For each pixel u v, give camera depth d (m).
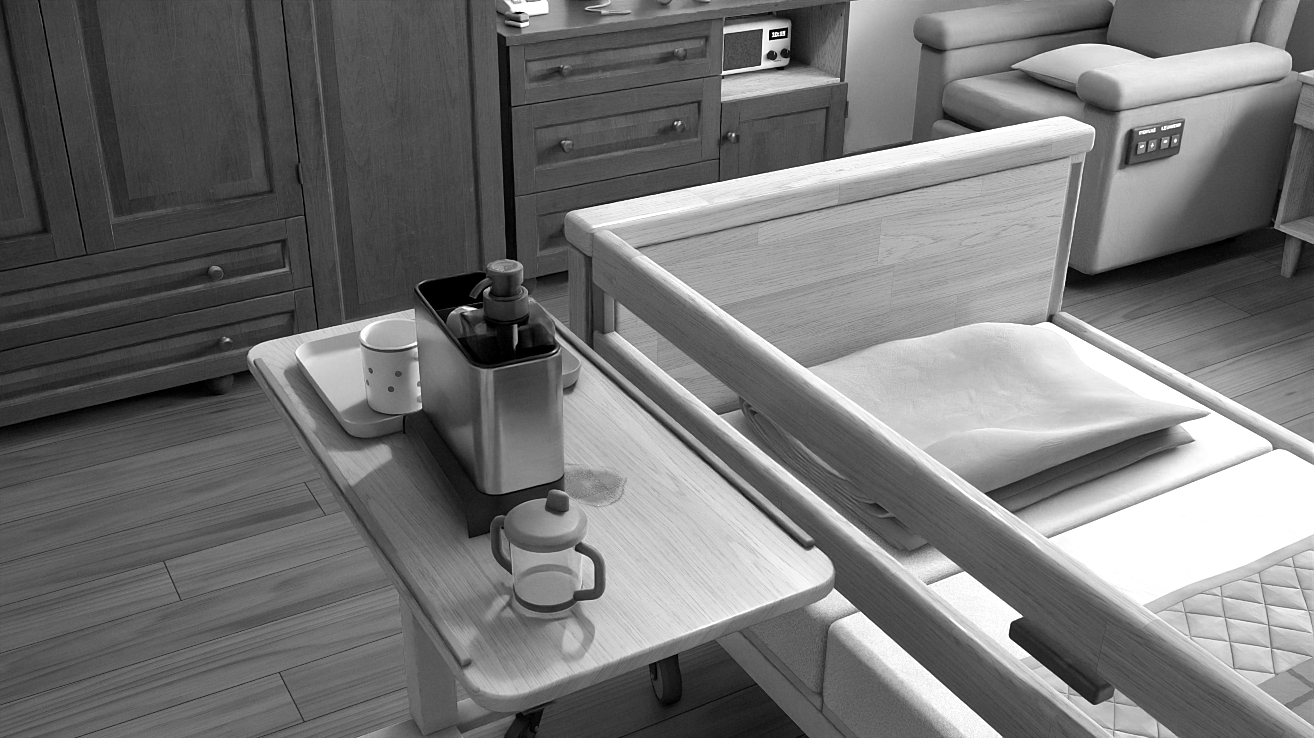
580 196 3.708
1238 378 3.426
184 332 3.132
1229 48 3.806
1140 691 1.214
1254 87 3.792
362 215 3.238
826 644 1.797
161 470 2.989
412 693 2.130
